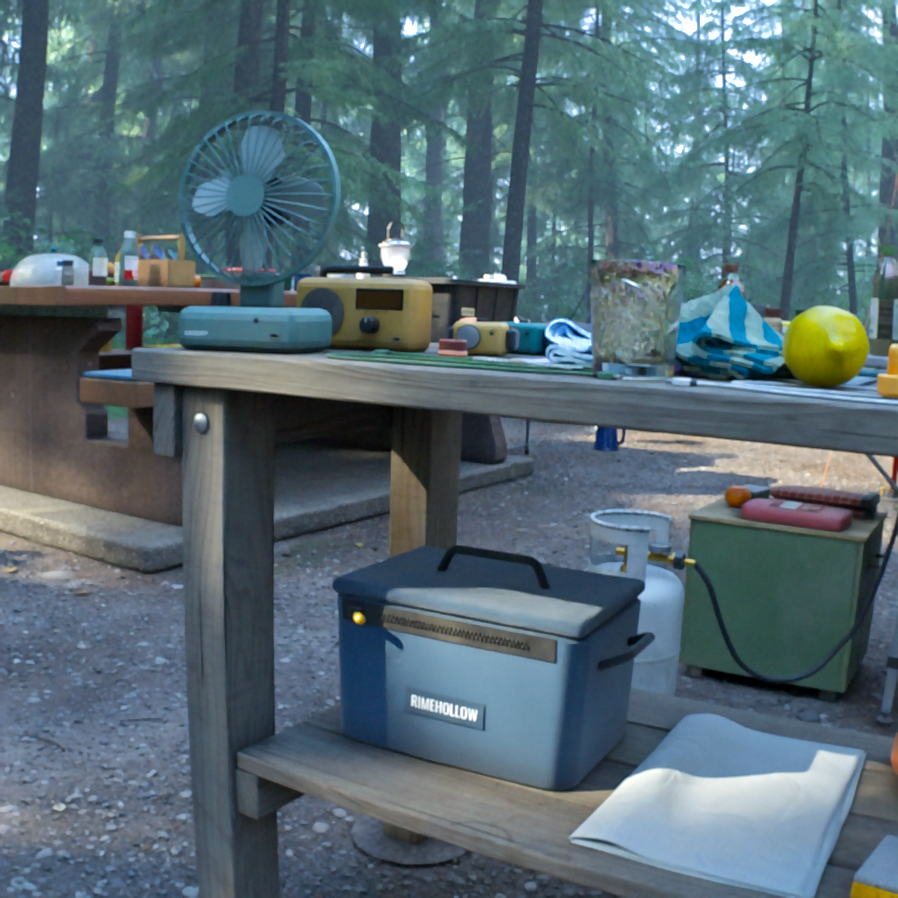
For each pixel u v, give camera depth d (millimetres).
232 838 1168
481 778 1121
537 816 1032
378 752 1179
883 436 727
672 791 1063
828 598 2183
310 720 1264
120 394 3181
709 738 1198
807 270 20524
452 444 1517
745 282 18694
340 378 984
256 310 1090
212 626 1140
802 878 886
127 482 3493
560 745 1077
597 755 1149
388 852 1528
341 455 5109
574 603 1123
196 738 1177
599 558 2121
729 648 1978
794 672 2237
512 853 969
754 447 6766
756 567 2267
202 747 1173
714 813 1029
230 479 1117
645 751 1200
